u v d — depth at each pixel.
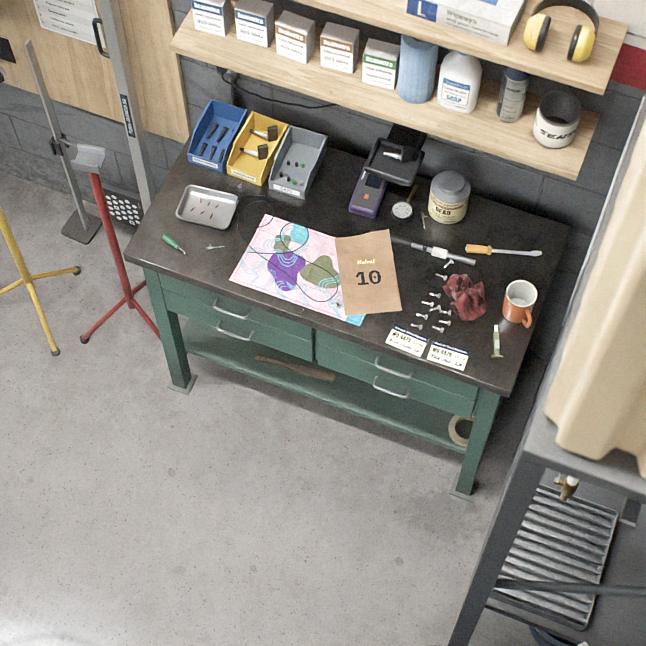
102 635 3.685
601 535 3.079
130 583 3.763
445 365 3.125
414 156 3.270
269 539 3.831
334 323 3.184
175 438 3.997
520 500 2.214
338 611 3.721
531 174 3.288
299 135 3.428
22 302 4.245
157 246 3.299
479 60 2.984
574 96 2.841
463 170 3.393
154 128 3.804
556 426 2.045
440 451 3.975
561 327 3.372
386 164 3.257
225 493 3.905
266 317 3.332
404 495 3.901
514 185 3.359
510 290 3.164
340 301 3.212
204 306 3.429
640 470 1.981
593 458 1.994
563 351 2.113
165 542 3.826
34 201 4.449
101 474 3.936
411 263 3.273
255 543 3.824
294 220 3.339
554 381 1.956
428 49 2.783
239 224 3.333
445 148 3.339
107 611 3.720
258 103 3.504
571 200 3.317
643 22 2.673
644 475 1.975
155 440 3.993
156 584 3.761
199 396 4.070
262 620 3.707
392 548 3.817
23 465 3.951
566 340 2.124
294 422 4.024
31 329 4.193
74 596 3.743
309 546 3.820
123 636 3.684
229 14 3.034
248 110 3.554
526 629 3.555
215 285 3.240
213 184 3.397
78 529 3.846
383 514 3.871
